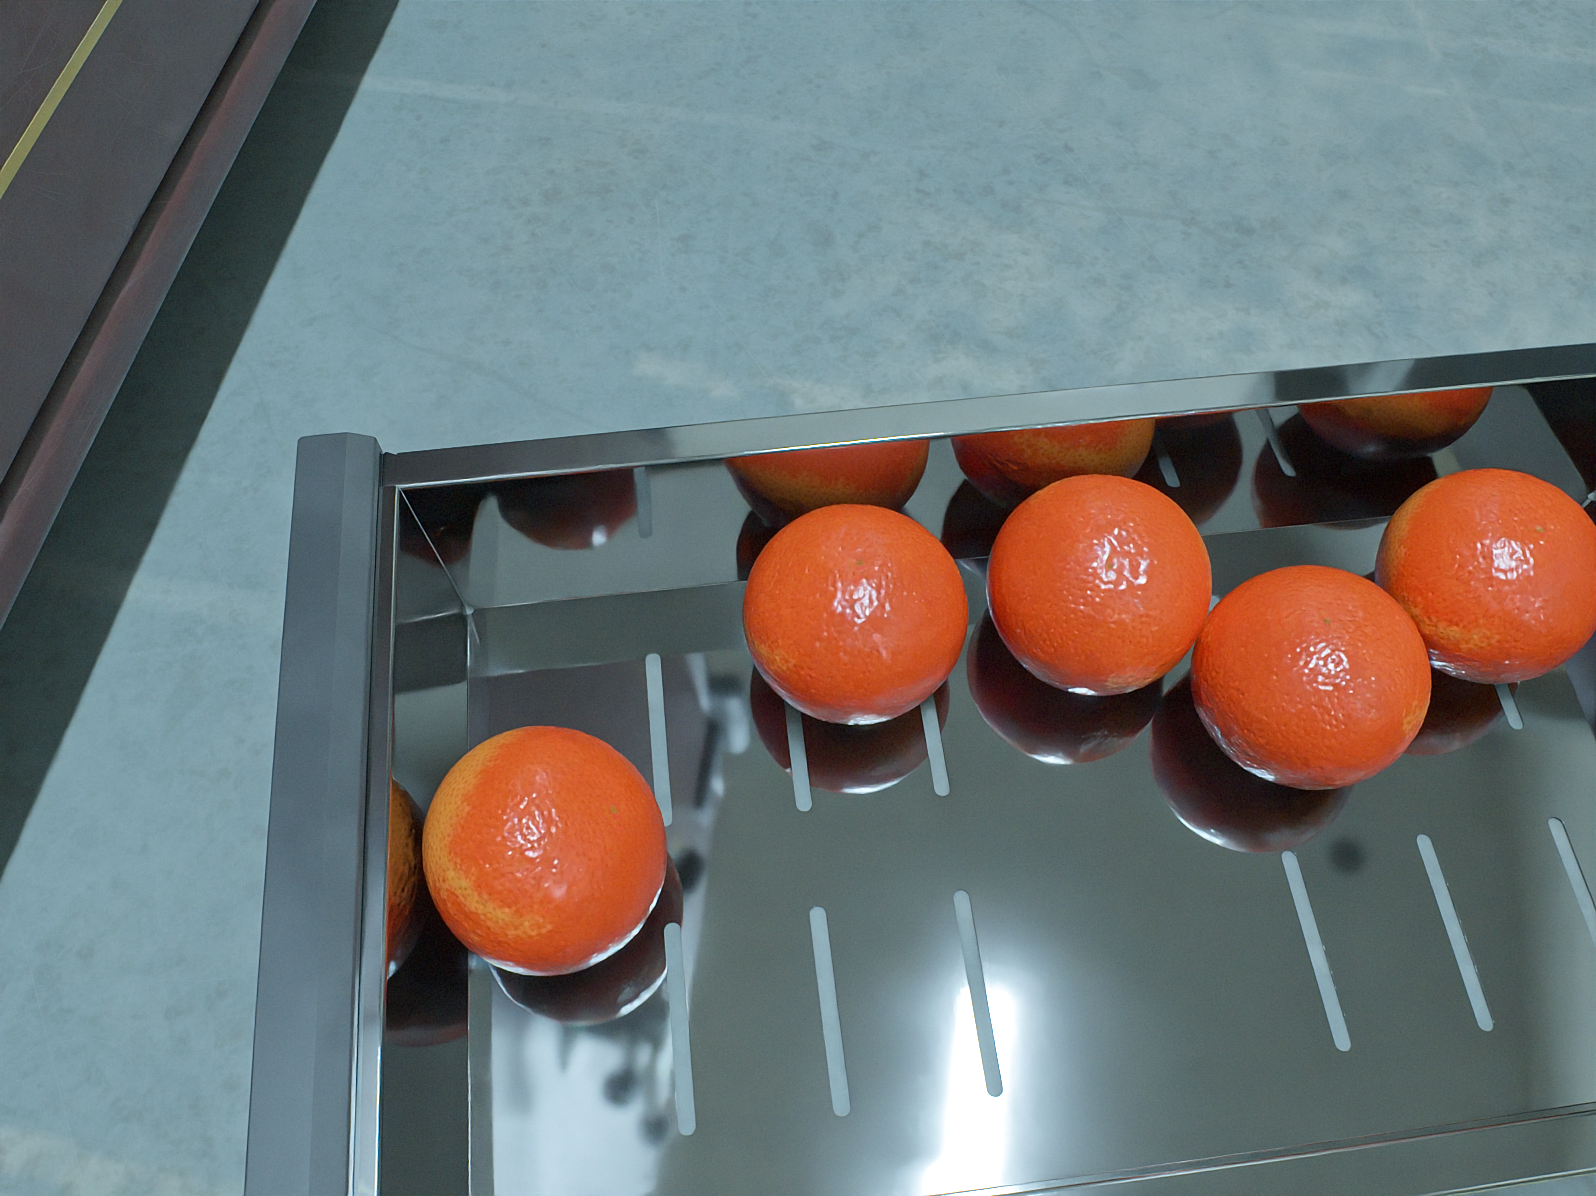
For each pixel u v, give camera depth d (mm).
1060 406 381
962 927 371
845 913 372
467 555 396
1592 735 397
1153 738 397
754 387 460
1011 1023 357
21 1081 350
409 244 492
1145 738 397
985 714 401
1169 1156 341
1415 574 378
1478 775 391
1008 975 363
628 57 541
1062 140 518
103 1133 344
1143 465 398
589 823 326
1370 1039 355
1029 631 373
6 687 406
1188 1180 283
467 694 404
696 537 401
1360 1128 344
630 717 400
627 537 397
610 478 375
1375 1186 282
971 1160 341
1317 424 391
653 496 383
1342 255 490
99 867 379
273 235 495
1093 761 393
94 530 433
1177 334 472
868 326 473
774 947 367
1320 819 385
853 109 526
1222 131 521
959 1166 340
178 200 396
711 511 392
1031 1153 342
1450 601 371
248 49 426
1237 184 507
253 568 426
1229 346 469
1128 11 555
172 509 437
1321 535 431
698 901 373
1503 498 373
